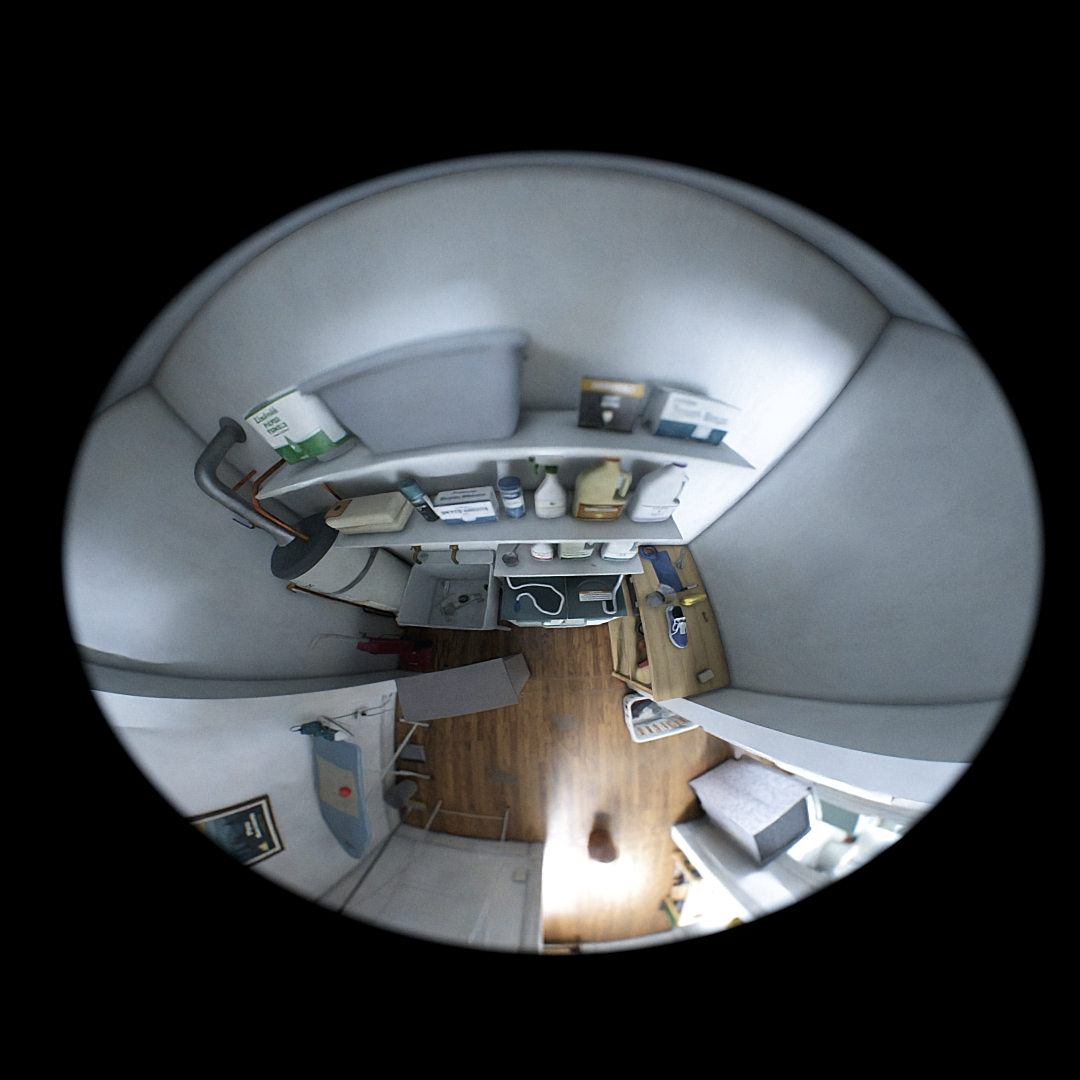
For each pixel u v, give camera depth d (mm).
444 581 1458
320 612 879
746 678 675
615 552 913
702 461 330
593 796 860
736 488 733
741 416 421
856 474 286
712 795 605
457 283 144
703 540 1104
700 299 156
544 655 1630
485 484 737
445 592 1378
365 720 919
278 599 628
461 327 240
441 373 198
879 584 245
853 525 325
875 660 203
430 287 140
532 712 1336
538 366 348
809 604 471
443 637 1685
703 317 194
